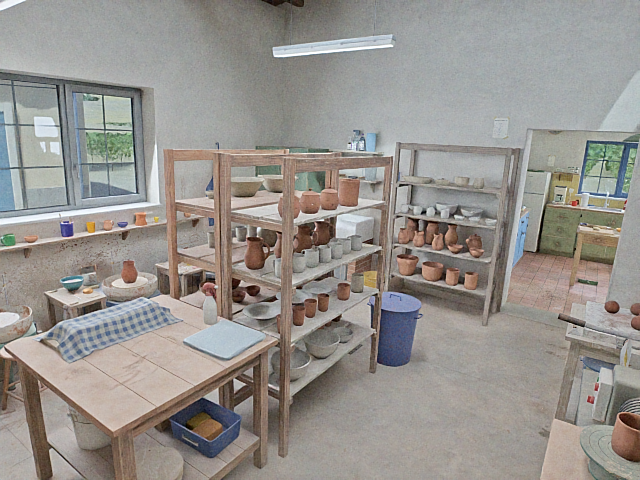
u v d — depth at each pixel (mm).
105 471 1994
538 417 2883
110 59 3829
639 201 3814
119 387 1717
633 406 1479
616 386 1559
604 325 2589
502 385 3263
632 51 3646
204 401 2411
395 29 4833
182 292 4076
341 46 3372
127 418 1532
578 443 1350
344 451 2503
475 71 4425
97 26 3680
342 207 2682
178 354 2001
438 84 4669
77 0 3504
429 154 4870
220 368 1897
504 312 4713
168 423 2322
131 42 3966
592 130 3931
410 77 4835
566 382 2624
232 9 4906
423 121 4841
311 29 5463
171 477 1909
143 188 4564
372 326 3515
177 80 4459
